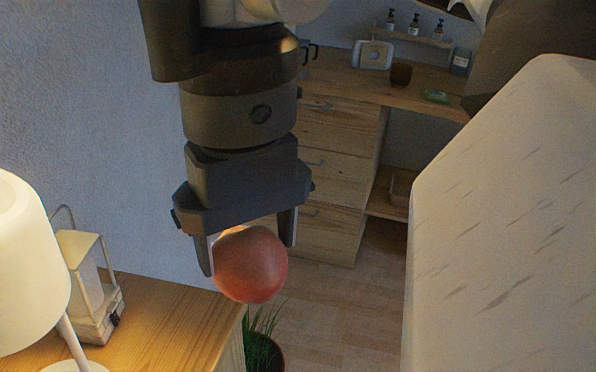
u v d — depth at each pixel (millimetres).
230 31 227
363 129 1568
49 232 353
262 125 281
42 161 642
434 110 1438
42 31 578
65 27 612
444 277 94
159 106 972
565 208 76
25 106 578
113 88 768
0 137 552
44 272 344
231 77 243
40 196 661
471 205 101
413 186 131
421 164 2259
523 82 115
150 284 732
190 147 312
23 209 309
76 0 621
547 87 103
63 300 385
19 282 314
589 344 59
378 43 1530
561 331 64
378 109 1501
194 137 283
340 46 1831
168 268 1317
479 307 81
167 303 711
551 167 85
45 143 636
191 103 261
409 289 111
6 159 570
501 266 82
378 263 2227
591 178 75
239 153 302
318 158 1681
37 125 609
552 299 68
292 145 330
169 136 1079
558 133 89
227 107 260
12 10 538
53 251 361
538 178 87
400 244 2359
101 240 576
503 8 203
